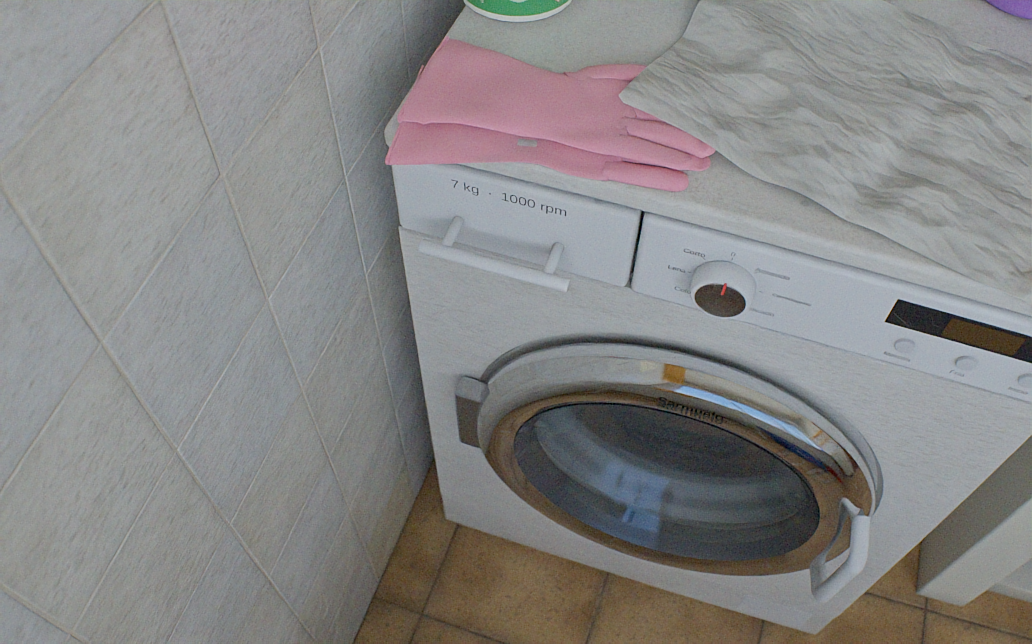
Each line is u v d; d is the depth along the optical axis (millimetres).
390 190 925
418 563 1347
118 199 494
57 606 531
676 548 1076
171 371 602
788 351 750
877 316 671
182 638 720
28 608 502
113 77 458
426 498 1413
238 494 761
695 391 777
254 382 736
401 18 821
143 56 478
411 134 688
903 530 927
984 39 784
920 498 865
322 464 950
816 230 637
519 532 1311
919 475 832
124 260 515
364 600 1270
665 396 787
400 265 1024
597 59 751
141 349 558
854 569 840
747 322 732
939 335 662
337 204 803
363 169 839
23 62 391
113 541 581
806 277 664
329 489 993
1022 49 777
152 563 640
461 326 896
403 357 1136
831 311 685
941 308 639
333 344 889
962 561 1183
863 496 831
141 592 634
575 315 814
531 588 1325
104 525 565
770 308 707
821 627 1231
